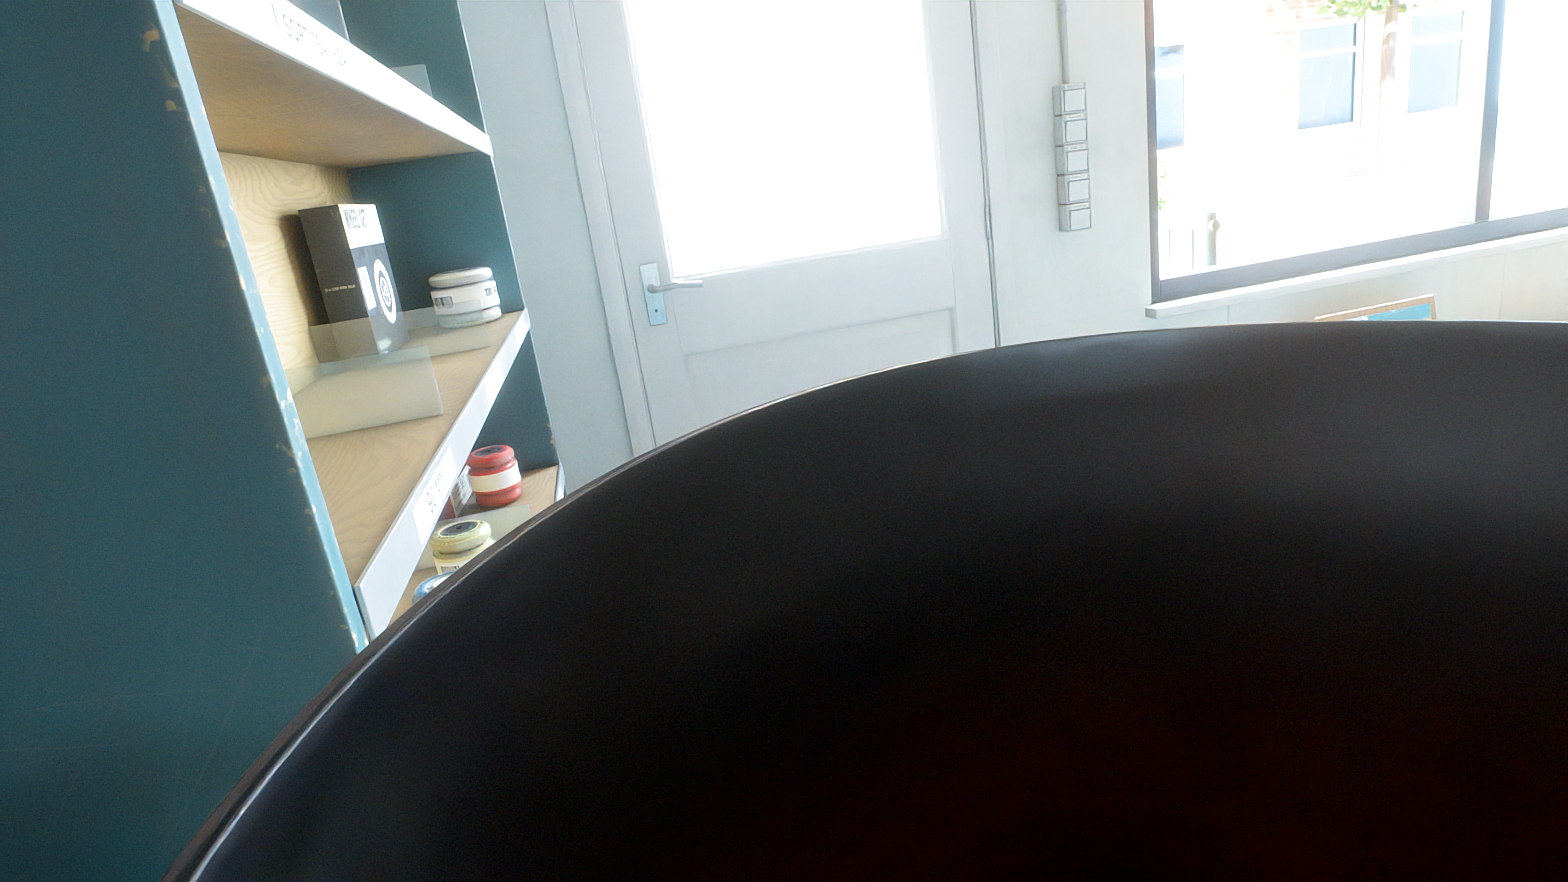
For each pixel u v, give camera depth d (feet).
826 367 7.260
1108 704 0.886
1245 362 0.831
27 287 1.185
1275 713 0.864
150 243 1.205
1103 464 0.861
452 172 5.084
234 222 1.260
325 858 0.369
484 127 5.064
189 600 1.335
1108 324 7.723
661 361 6.929
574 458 6.962
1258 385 0.832
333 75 1.908
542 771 0.530
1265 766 0.874
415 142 4.008
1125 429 0.859
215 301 1.241
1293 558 0.838
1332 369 0.808
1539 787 0.757
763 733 0.720
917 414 0.825
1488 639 0.769
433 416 2.730
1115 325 7.741
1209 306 7.719
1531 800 0.763
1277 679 0.858
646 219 6.633
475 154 5.088
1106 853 0.904
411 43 4.872
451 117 3.649
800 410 0.765
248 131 2.832
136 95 1.158
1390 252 8.363
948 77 6.871
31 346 1.204
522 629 0.542
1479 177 8.381
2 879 1.377
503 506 4.988
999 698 0.865
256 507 1.323
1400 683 0.814
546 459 5.627
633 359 6.834
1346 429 0.810
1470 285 8.514
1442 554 0.781
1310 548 0.831
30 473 1.243
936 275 7.260
